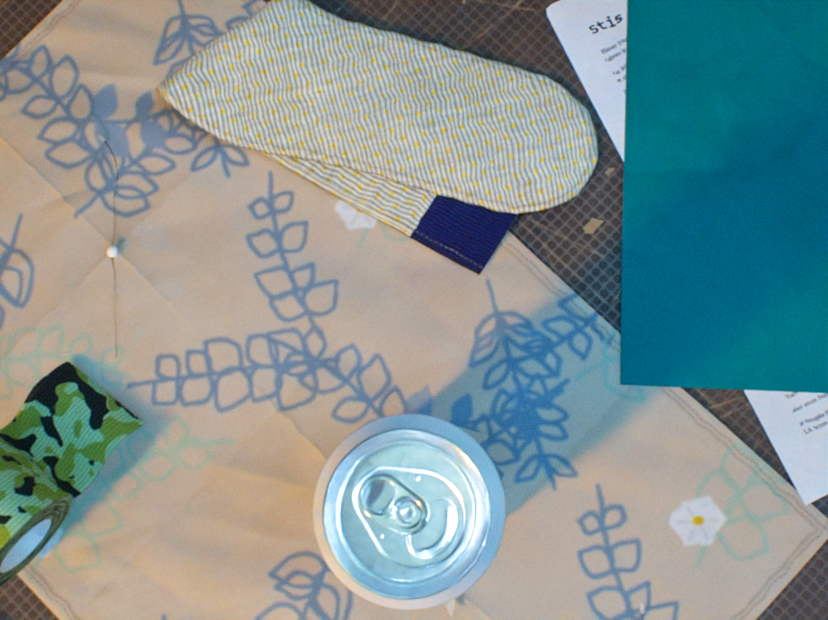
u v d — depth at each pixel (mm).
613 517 504
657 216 524
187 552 506
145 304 524
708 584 498
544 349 516
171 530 508
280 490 509
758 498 503
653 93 533
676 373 512
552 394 513
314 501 358
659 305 517
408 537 346
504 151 524
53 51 544
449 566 344
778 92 531
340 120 526
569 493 506
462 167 522
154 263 527
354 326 519
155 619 502
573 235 525
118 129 538
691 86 533
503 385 514
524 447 509
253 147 527
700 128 529
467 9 543
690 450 507
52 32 546
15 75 543
